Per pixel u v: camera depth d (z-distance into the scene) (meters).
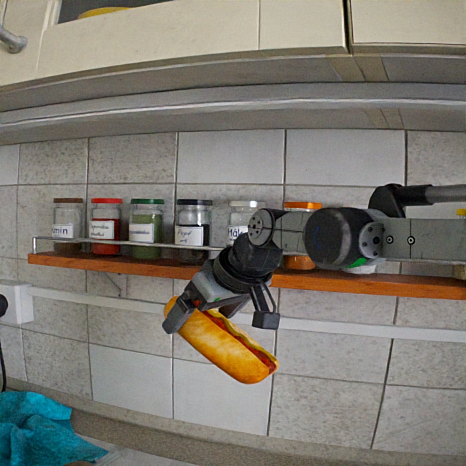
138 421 0.751
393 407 0.610
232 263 0.469
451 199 0.324
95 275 0.764
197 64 0.336
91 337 0.779
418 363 0.595
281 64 0.328
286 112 0.519
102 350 0.773
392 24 0.265
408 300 0.595
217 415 0.708
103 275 0.703
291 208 0.641
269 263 0.463
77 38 0.350
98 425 0.740
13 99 0.438
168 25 0.320
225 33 0.306
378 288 0.533
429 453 0.593
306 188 0.632
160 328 0.729
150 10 0.324
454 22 0.250
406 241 0.319
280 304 0.658
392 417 0.611
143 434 0.719
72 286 0.783
